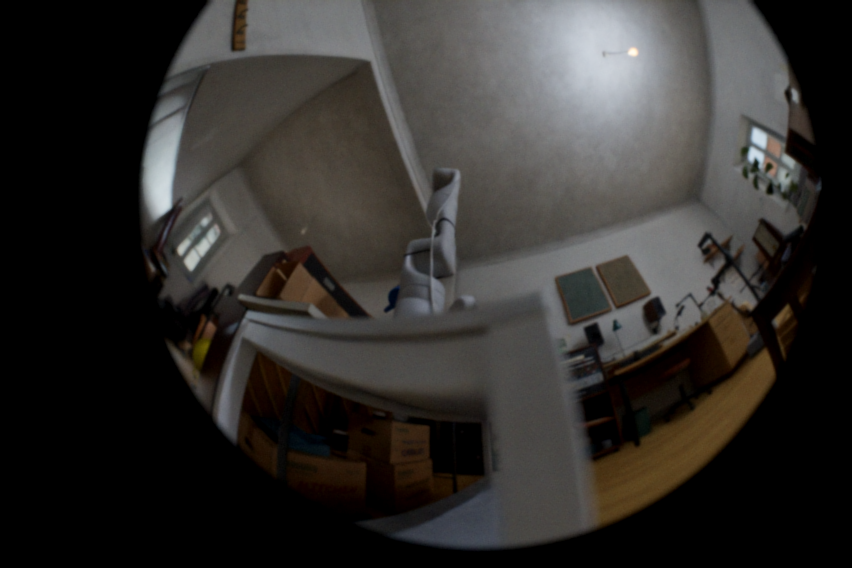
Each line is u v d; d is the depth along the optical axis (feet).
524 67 6.481
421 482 1.141
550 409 0.186
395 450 1.367
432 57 6.155
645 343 5.246
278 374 1.433
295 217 9.332
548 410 0.185
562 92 6.966
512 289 9.402
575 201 9.583
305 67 3.050
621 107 7.157
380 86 5.929
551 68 6.474
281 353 0.336
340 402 2.178
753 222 4.667
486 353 0.297
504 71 6.564
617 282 7.762
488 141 7.977
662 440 1.135
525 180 8.919
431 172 8.543
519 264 10.564
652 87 6.490
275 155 7.284
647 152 8.239
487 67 6.471
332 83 5.754
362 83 5.604
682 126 7.339
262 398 0.882
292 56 2.139
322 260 11.158
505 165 8.531
